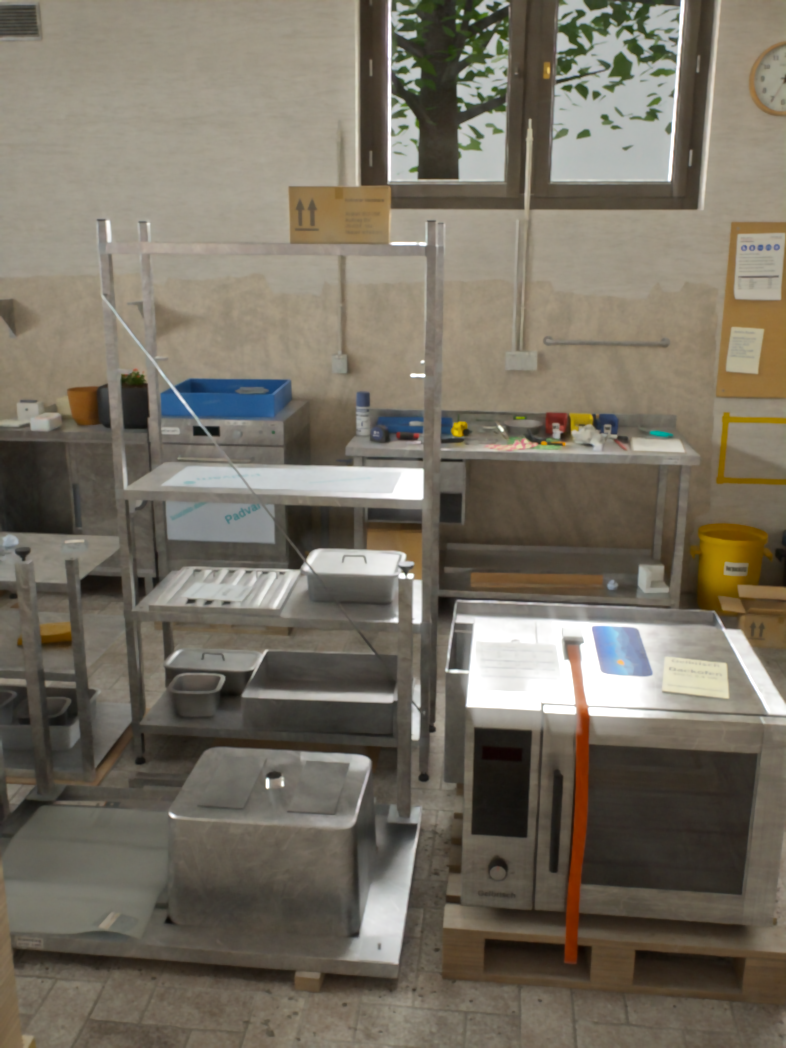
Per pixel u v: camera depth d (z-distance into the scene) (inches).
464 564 191.36
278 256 194.23
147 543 192.43
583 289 189.91
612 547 202.48
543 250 188.80
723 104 179.01
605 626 109.13
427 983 96.25
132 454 188.00
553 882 94.14
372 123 191.59
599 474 198.83
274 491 124.52
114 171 193.22
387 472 134.93
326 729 131.27
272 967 95.75
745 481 196.23
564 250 188.41
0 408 208.29
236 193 191.92
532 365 192.29
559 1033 90.27
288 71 185.17
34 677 118.31
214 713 136.00
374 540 182.88
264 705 131.13
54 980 96.36
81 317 201.40
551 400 195.97
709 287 187.37
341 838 97.67
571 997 94.57
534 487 200.90
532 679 95.78
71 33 187.38
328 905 99.42
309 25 182.71
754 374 190.06
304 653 145.66
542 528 202.95
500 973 96.36
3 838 116.11
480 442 178.23
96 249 197.56
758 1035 90.17
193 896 100.80
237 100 187.44
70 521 212.07
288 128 187.81
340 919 99.64
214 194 192.40
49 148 193.36
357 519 178.61
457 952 95.90
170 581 137.73
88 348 202.94
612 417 190.56
